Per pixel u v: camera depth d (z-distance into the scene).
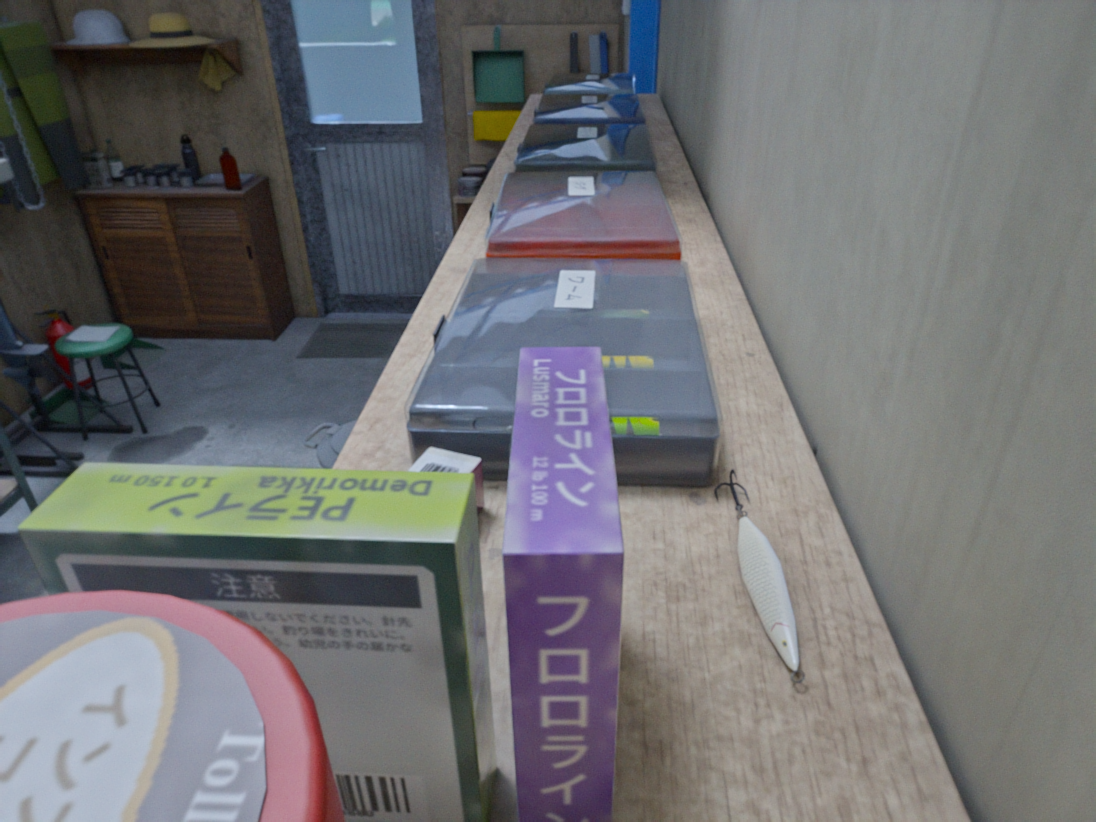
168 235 4.006
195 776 0.084
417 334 0.504
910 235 0.275
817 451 0.385
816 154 0.396
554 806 0.196
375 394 0.434
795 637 0.266
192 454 3.305
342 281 4.510
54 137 3.571
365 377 3.901
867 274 0.318
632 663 0.266
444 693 0.179
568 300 0.447
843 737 0.239
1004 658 0.208
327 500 0.168
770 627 0.273
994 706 0.213
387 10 3.763
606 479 0.174
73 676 0.096
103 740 0.088
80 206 4.001
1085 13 0.178
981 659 0.220
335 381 3.868
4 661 0.098
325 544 0.158
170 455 3.301
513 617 0.162
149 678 0.095
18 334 3.234
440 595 0.163
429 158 4.105
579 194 0.649
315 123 4.046
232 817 0.080
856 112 0.335
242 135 4.045
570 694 0.174
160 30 3.530
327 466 1.123
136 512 0.165
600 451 0.184
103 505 0.168
